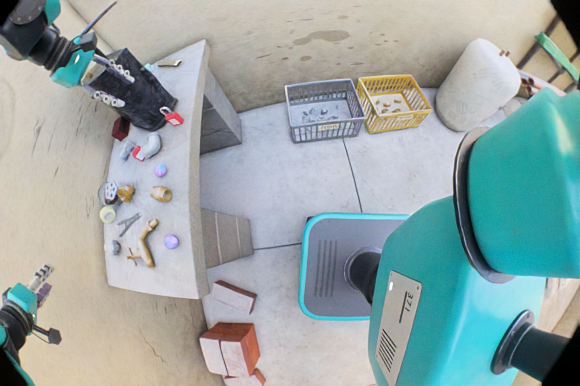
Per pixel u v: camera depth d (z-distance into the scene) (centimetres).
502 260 7.3
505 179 7.0
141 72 35.7
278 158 110.0
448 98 81.6
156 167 43.5
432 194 90.9
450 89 77.1
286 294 90.7
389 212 93.2
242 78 92.8
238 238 82.3
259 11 55.4
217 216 66.0
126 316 43.6
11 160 13.1
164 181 46.2
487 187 8.7
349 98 106.1
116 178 50.5
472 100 64.9
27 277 13.3
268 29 65.2
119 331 37.3
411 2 45.9
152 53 60.4
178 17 48.5
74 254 32.3
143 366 37.9
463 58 58.0
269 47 75.4
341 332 80.6
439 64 82.0
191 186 46.0
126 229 44.2
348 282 66.1
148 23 45.3
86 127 42.0
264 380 75.0
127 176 49.6
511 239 6.3
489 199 8.5
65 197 32.8
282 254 96.4
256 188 107.5
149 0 35.8
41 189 24.0
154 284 39.4
